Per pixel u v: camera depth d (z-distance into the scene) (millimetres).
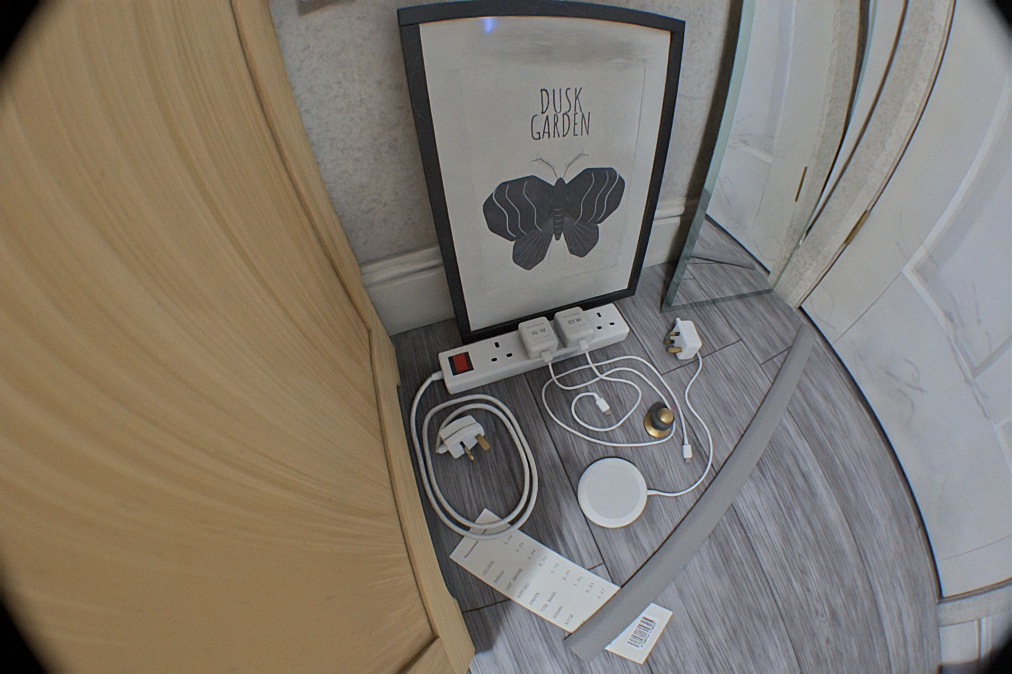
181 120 78
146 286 65
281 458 126
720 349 507
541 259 453
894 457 353
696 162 458
